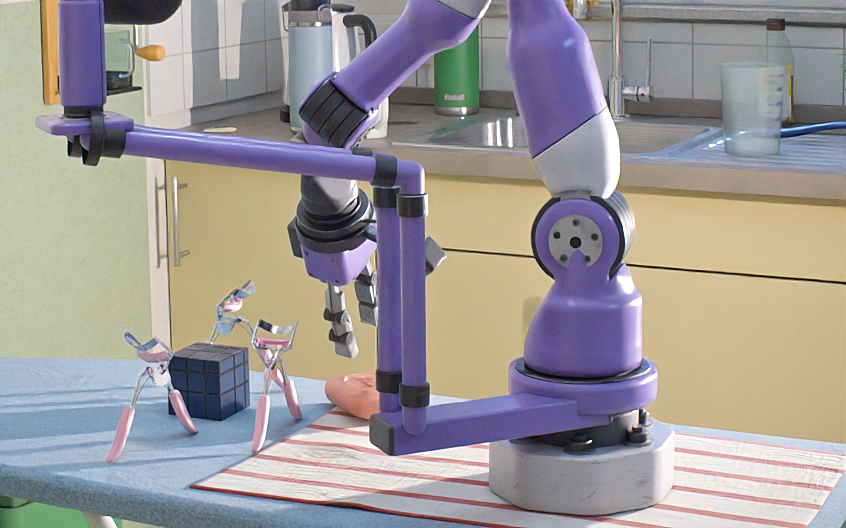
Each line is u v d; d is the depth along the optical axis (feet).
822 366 9.581
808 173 9.371
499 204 10.409
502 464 4.800
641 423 4.907
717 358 9.872
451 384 10.707
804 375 9.637
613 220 4.671
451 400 5.775
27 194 10.360
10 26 10.154
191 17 11.653
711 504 4.719
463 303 10.601
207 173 11.366
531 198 10.305
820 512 4.628
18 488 5.151
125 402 5.820
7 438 5.444
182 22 11.569
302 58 10.970
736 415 9.857
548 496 4.686
